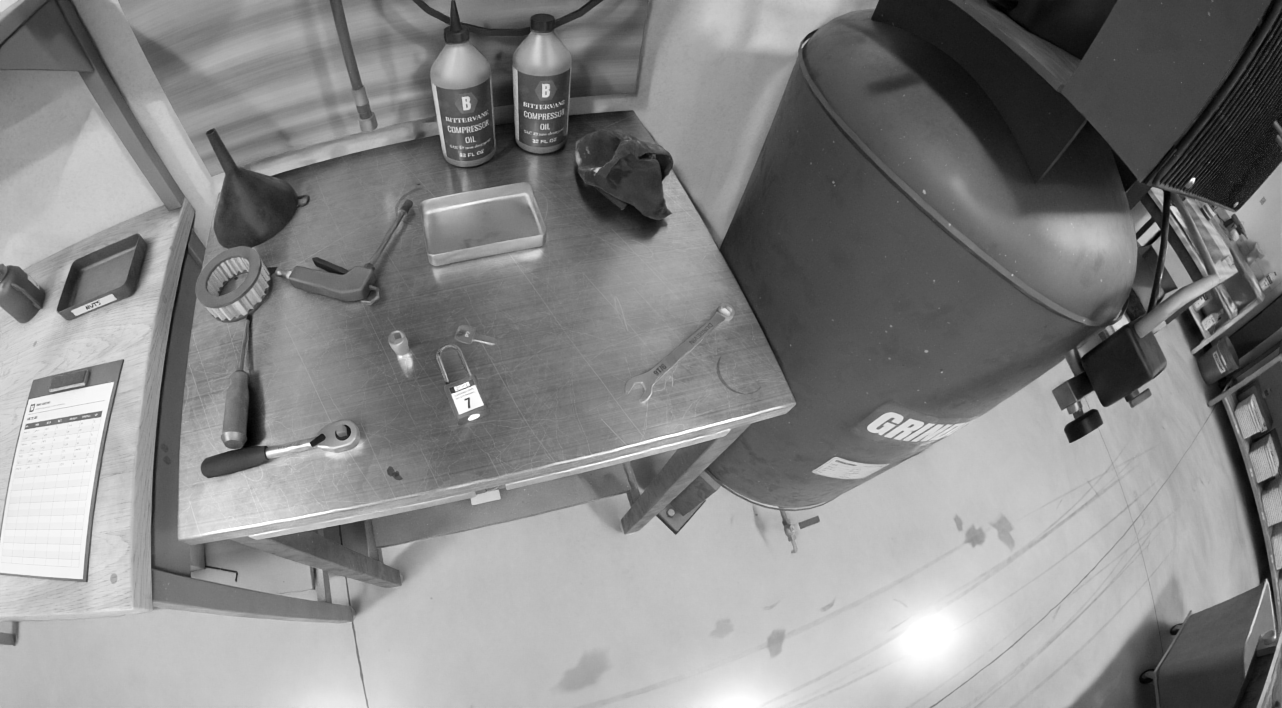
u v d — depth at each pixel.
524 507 1.203
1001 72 0.302
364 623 1.257
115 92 0.498
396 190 0.703
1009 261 0.352
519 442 0.532
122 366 0.577
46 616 0.431
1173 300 0.235
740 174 1.043
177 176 0.697
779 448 0.862
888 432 0.661
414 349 0.582
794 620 1.245
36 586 0.436
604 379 0.564
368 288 0.609
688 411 0.547
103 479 0.505
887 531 1.344
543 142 0.713
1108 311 0.331
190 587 0.591
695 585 1.302
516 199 0.688
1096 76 0.144
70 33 0.375
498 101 0.742
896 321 0.504
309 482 0.511
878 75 0.400
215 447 0.527
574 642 1.242
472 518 1.191
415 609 1.278
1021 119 0.303
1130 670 0.969
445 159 0.733
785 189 0.586
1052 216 0.312
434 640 1.242
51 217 0.638
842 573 1.296
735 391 0.558
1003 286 0.370
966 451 1.453
